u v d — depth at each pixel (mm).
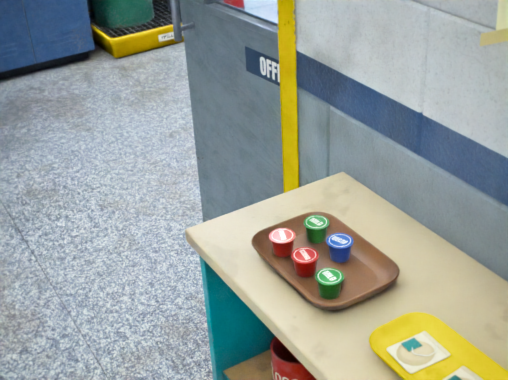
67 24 4350
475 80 935
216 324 1239
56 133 3707
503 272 1001
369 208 1158
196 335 2404
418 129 1064
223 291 1215
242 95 2070
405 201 1143
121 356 2340
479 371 848
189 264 2729
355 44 1128
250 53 1963
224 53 2068
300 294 991
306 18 1222
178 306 2531
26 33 4250
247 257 1067
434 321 908
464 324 925
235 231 1124
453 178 1033
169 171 3321
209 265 1091
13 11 4160
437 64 986
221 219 1154
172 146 3522
